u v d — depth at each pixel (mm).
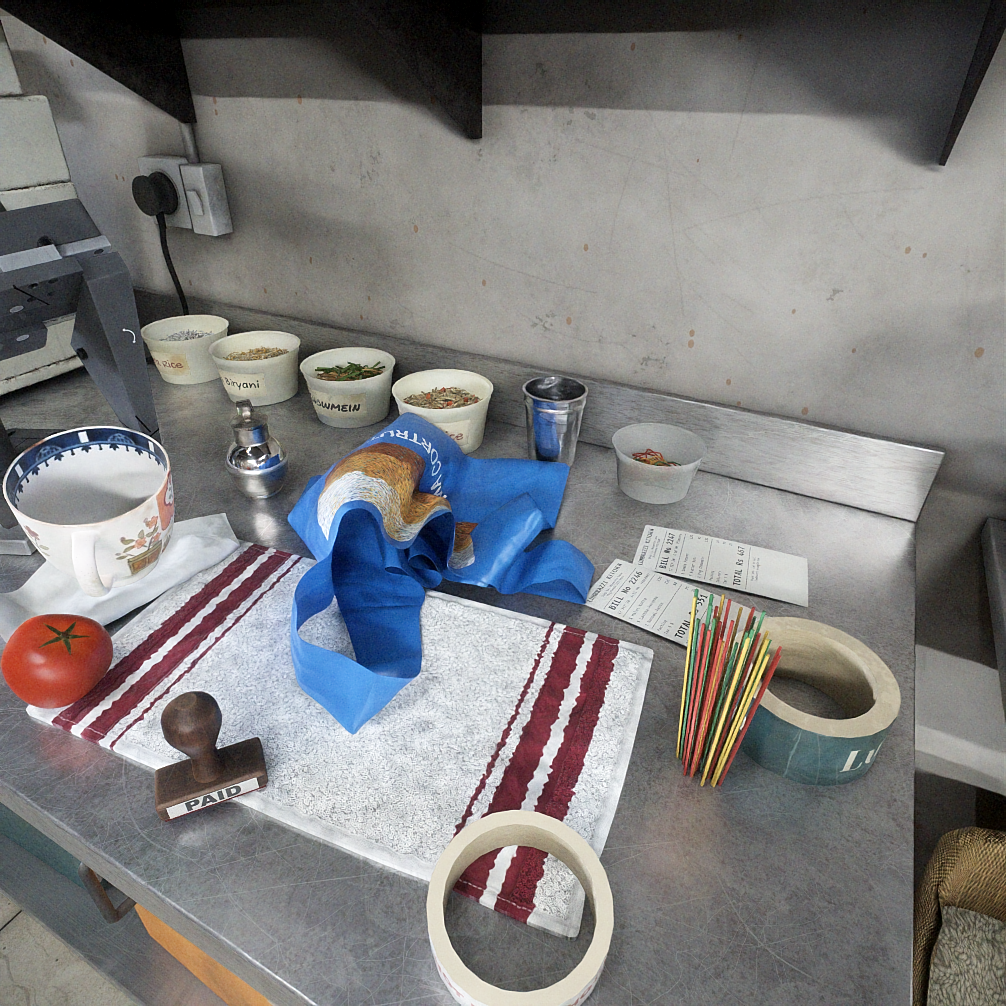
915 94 533
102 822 401
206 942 364
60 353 940
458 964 316
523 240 745
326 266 893
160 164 898
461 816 401
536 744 444
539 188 709
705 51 585
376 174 793
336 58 748
